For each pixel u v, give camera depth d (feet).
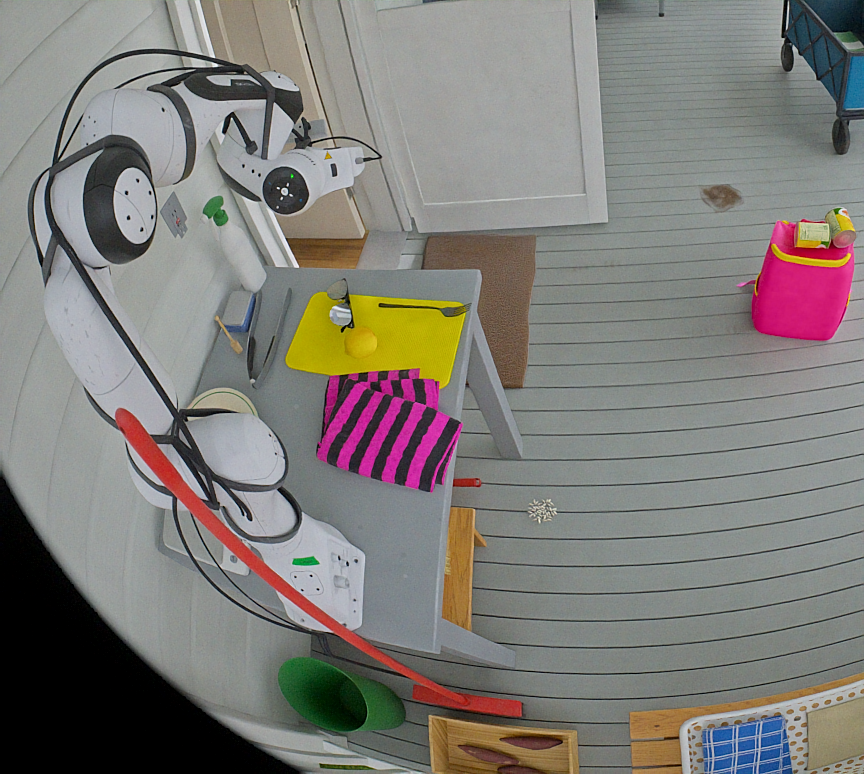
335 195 7.294
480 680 3.130
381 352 3.394
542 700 2.997
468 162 7.234
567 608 3.850
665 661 3.361
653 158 9.073
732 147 9.231
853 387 5.613
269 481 1.577
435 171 7.278
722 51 11.931
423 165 7.215
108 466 1.794
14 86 1.496
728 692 3.009
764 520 4.498
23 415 1.139
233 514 1.657
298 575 1.824
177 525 1.337
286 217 7.505
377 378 3.200
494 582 4.044
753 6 13.905
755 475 4.913
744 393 5.710
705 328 6.452
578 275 7.196
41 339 1.552
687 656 3.390
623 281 7.092
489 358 4.383
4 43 1.351
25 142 1.625
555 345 6.339
